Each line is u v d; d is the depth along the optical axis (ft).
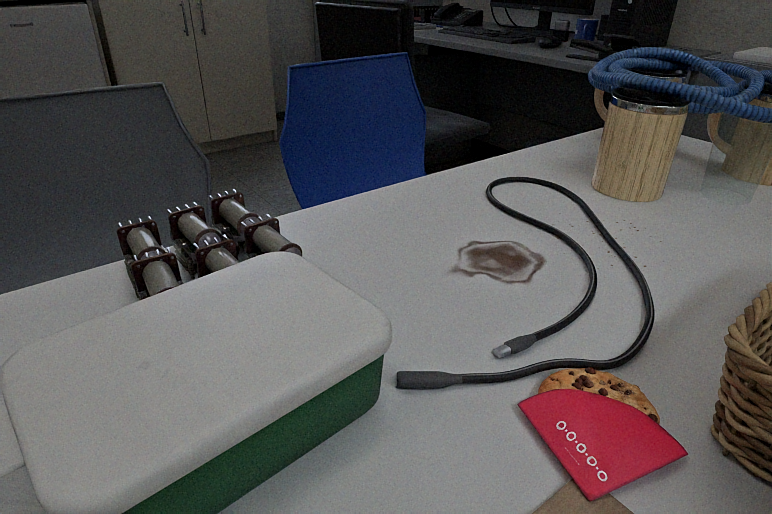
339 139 3.757
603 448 0.912
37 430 0.725
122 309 0.988
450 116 6.511
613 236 1.748
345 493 0.881
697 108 2.012
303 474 0.913
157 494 0.709
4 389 0.799
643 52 2.425
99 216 2.933
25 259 2.776
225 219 1.553
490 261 1.587
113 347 0.889
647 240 1.726
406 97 3.997
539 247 1.671
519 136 9.195
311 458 0.943
